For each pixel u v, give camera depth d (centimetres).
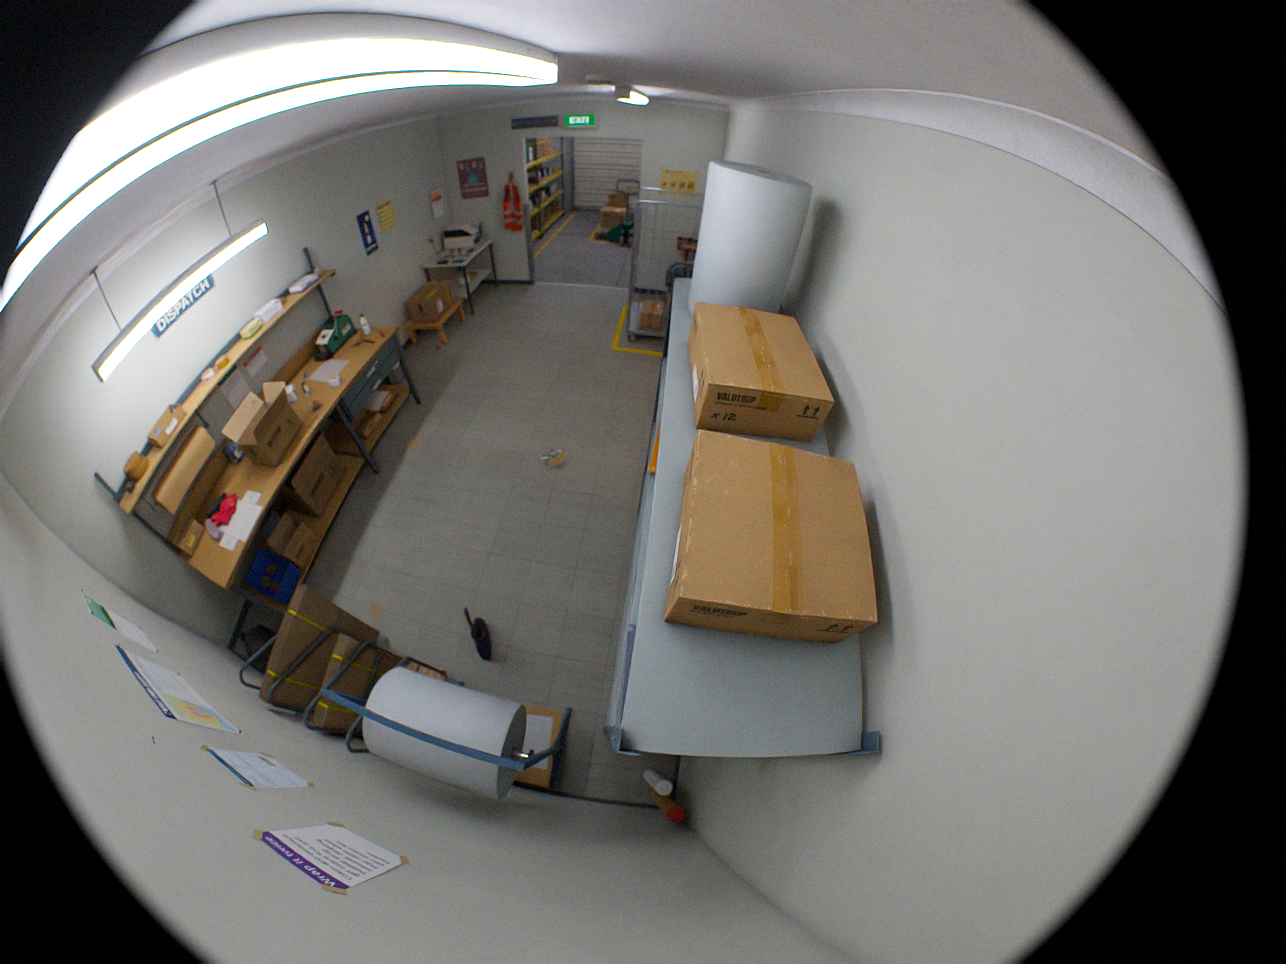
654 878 67.1
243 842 22.2
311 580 234.6
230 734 61.3
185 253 108.3
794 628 53.6
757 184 73.6
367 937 17.6
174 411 123.2
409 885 38.5
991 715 25.4
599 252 576.3
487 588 244.1
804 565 53.1
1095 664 12.8
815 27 21.1
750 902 48.9
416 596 236.8
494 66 42.1
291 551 207.2
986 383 37.1
